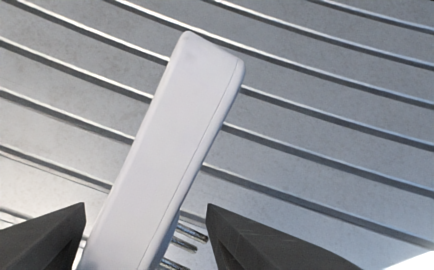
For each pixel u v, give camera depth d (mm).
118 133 313
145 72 343
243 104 342
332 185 316
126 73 339
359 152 334
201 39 110
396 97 371
